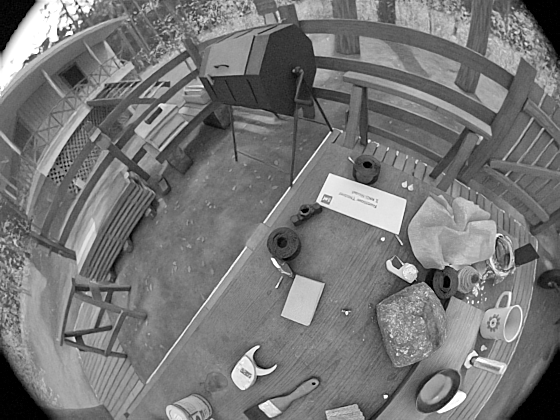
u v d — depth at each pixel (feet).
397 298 0.939
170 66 5.540
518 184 1.927
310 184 1.707
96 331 3.225
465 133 1.982
